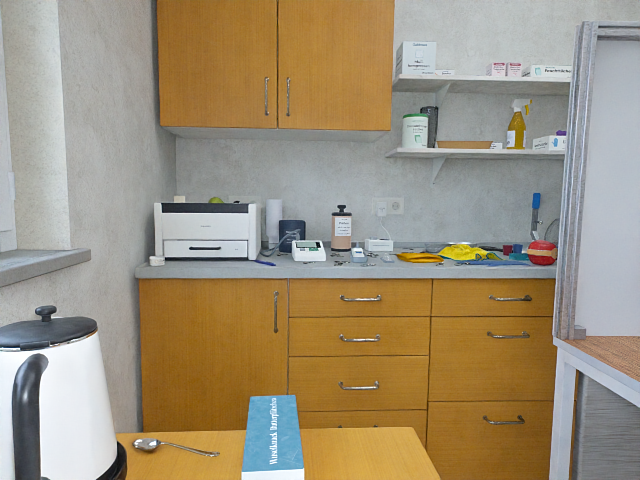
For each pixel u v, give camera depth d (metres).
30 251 0.980
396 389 1.510
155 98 1.662
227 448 0.661
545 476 1.576
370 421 1.517
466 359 1.512
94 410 0.541
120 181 1.320
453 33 1.974
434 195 2.048
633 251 1.344
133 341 1.437
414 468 0.617
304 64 1.641
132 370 1.430
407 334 1.491
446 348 1.504
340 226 1.847
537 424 1.553
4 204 0.931
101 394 0.557
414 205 2.047
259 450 0.549
